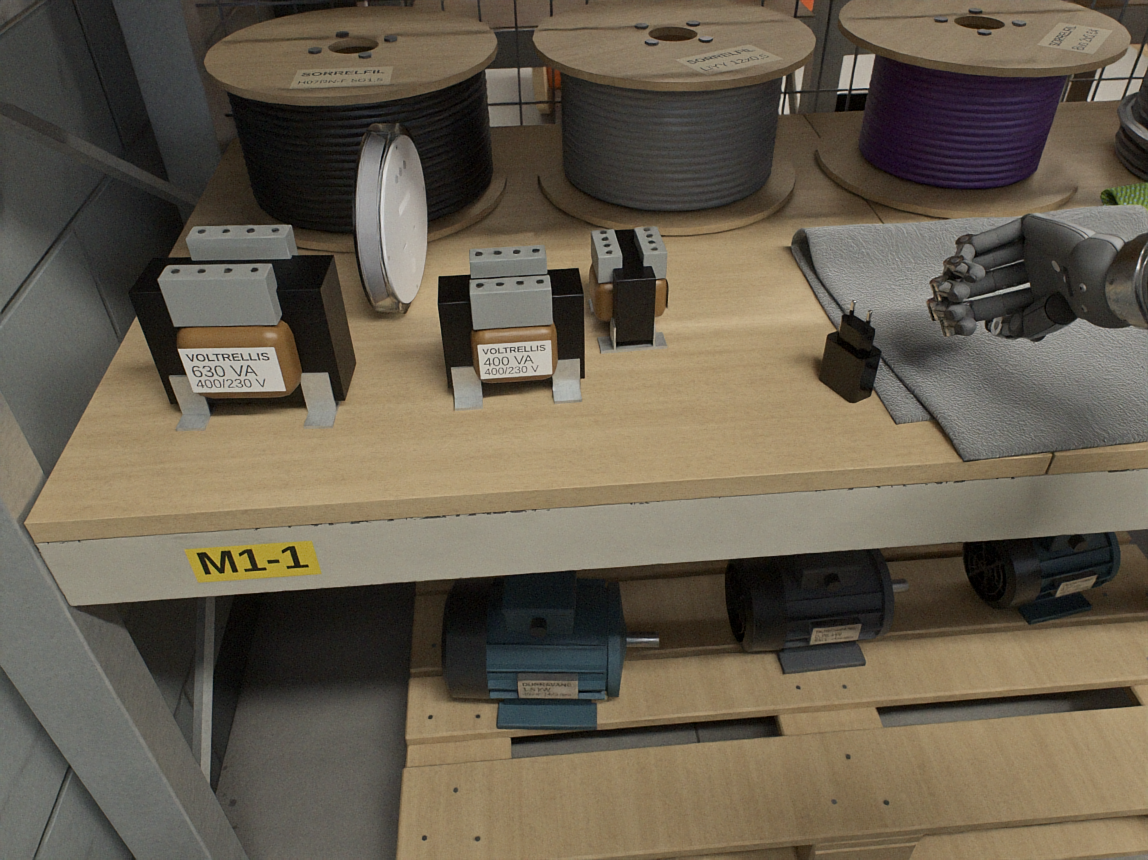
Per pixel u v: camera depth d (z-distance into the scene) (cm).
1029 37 101.0
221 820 106.3
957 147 104.2
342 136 93.1
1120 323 62.9
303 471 72.6
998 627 139.1
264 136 95.8
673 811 116.7
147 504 69.9
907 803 117.2
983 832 126.5
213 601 116.6
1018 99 100.5
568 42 101.3
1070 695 145.8
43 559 71.3
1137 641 136.3
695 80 91.4
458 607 121.1
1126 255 59.6
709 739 140.5
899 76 104.4
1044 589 134.9
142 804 94.0
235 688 145.9
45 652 77.5
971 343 83.8
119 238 113.8
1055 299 68.6
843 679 131.7
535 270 76.6
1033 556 133.0
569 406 78.8
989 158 104.7
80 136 105.1
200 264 73.8
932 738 124.3
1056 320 69.0
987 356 82.2
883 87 107.5
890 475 73.1
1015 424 74.9
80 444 75.5
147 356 85.3
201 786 100.9
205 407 77.5
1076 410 75.9
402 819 116.2
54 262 97.4
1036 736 124.3
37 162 95.2
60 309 98.1
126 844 98.9
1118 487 76.5
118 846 103.6
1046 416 75.4
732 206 105.4
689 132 97.6
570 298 74.4
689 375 82.1
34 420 91.5
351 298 92.9
